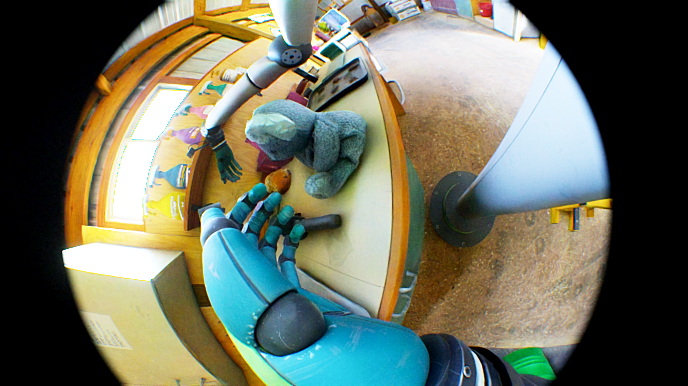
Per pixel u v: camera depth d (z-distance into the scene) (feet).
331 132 0.516
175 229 0.745
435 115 2.057
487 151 1.185
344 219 0.763
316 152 0.575
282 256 0.357
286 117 0.350
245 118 1.412
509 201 0.237
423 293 2.307
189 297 0.621
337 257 0.786
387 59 2.596
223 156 0.919
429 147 2.402
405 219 0.539
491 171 0.352
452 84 1.210
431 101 2.001
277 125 0.319
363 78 0.581
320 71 1.388
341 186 0.795
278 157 0.579
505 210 0.317
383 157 0.589
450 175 1.979
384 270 0.555
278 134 0.360
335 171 0.707
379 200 0.605
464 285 1.556
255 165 1.737
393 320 1.122
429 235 2.466
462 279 1.640
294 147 0.532
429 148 2.407
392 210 0.559
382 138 0.588
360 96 0.691
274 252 0.337
